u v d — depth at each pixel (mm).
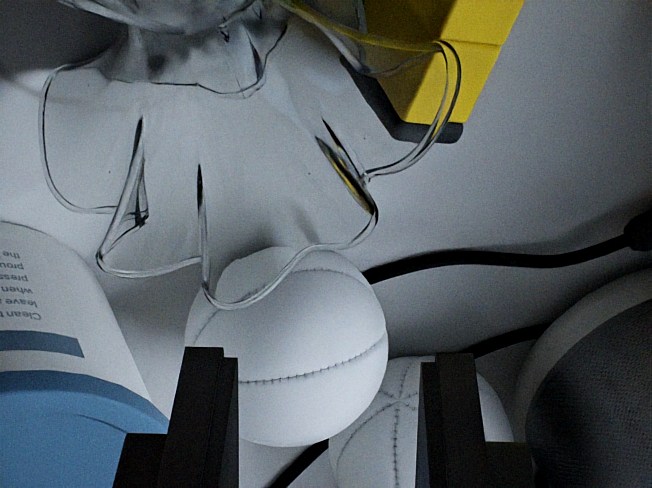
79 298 495
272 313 506
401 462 564
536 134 558
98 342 483
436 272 588
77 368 459
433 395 215
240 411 514
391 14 474
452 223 574
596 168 580
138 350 564
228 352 509
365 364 516
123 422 463
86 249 524
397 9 472
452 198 565
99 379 459
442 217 570
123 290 542
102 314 502
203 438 202
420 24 460
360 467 571
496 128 550
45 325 471
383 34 478
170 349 569
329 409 513
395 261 577
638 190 595
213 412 210
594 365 594
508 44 526
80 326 482
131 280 540
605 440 580
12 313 469
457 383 216
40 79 474
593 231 602
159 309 554
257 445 620
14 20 458
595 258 593
